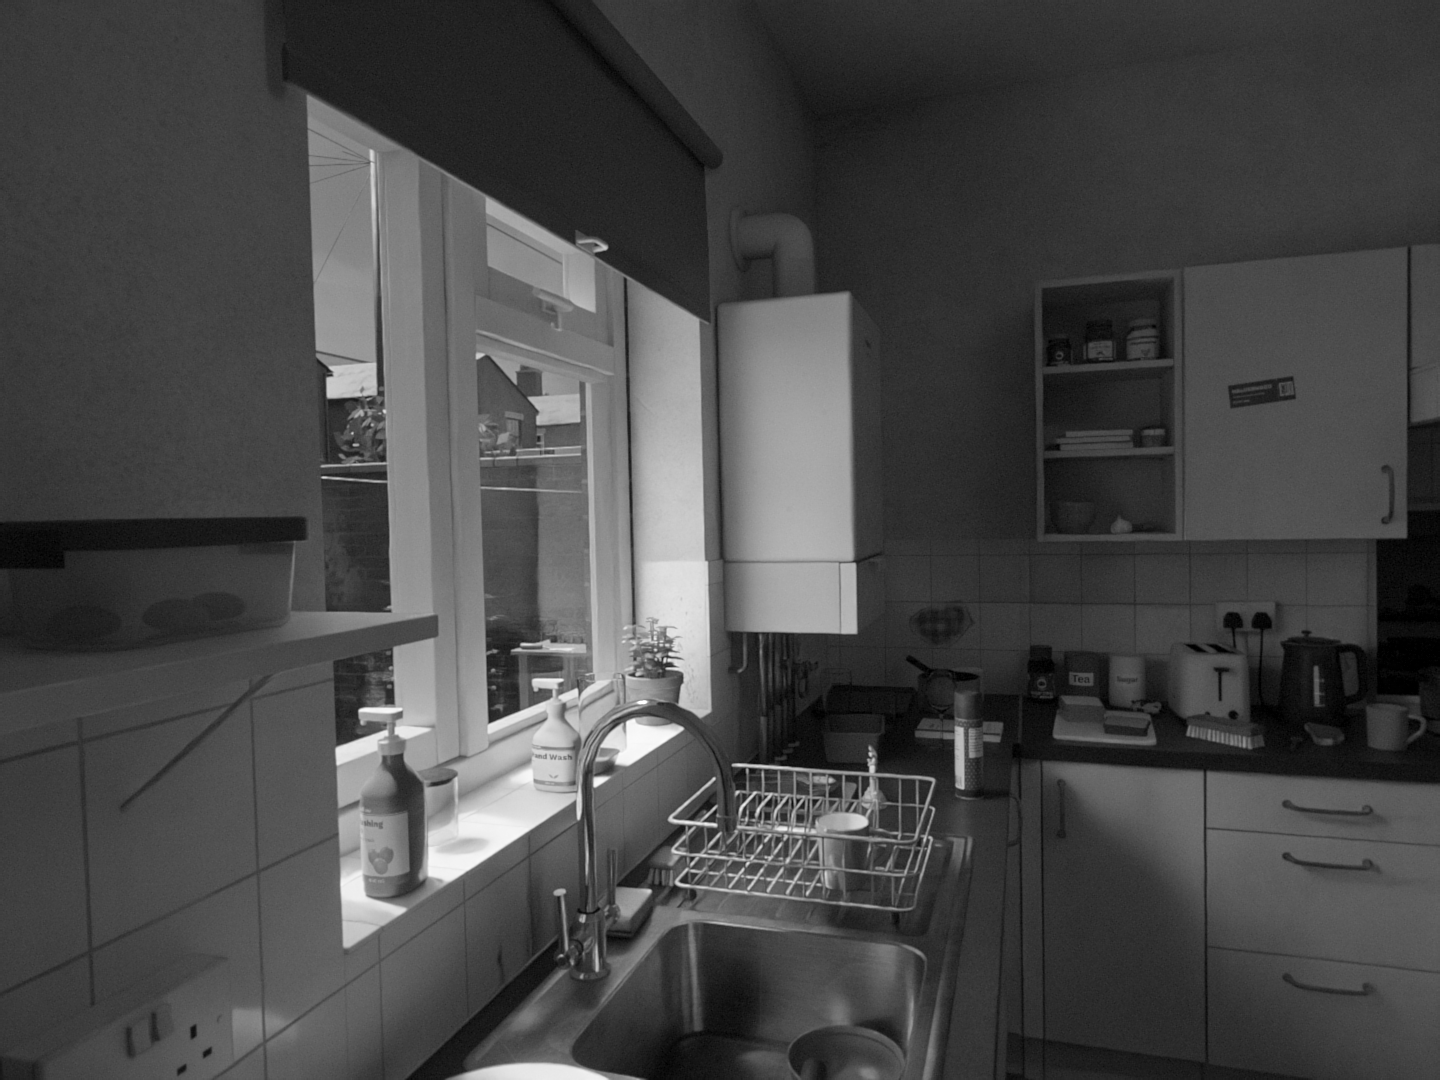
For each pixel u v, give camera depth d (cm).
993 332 287.5
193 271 74.7
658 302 193.9
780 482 197.4
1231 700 239.3
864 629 303.0
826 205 302.2
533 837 123.7
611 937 128.5
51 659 49.5
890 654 300.6
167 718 71.2
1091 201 277.3
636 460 196.8
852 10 239.6
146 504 70.5
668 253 170.3
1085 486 279.0
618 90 150.7
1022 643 287.6
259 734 79.7
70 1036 61.3
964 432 291.4
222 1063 71.0
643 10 164.7
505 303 153.1
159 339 71.7
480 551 143.1
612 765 149.9
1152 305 271.4
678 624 195.2
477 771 141.7
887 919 133.6
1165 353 260.4
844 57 264.4
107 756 66.5
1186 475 243.1
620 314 193.9
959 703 186.3
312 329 87.1
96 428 66.7
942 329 292.3
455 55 106.7
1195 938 221.2
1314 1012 213.9
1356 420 230.6
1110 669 271.1
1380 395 228.8
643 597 197.5
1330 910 212.1
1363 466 230.5
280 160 83.6
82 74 66.0
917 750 225.1
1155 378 270.9
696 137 175.2
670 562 195.2
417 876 102.8
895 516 299.1
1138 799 224.0
